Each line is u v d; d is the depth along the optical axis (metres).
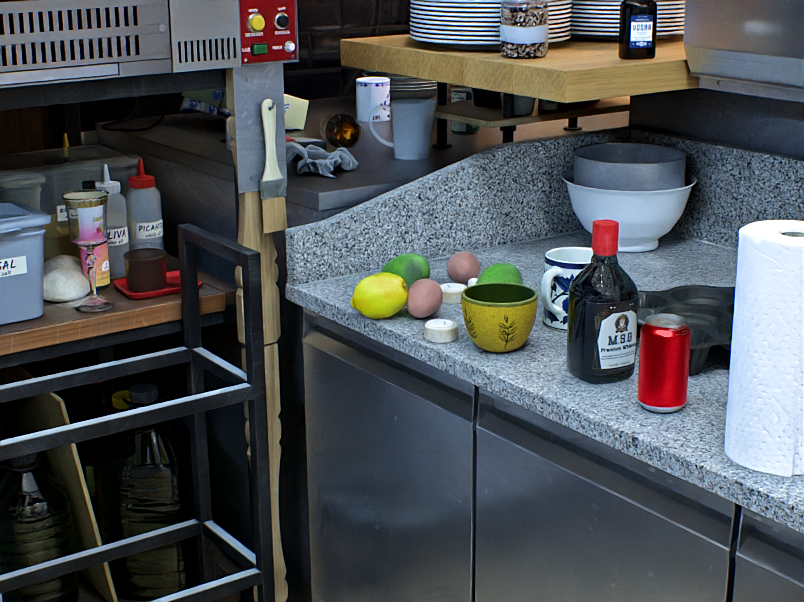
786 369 1.483
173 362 2.413
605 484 1.753
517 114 2.613
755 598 1.557
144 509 2.531
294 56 2.284
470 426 1.982
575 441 1.834
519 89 2.197
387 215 2.382
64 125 3.035
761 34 2.080
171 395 3.069
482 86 2.278
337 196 2.368
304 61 3.464
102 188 2.531
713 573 1.609
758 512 1.490
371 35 3.569
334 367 2.290
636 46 2.227
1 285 2.268
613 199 2.428
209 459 2.955
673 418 1.695
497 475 1.947
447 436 2.038
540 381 1.833
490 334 1.917
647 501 1.695
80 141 3.066
